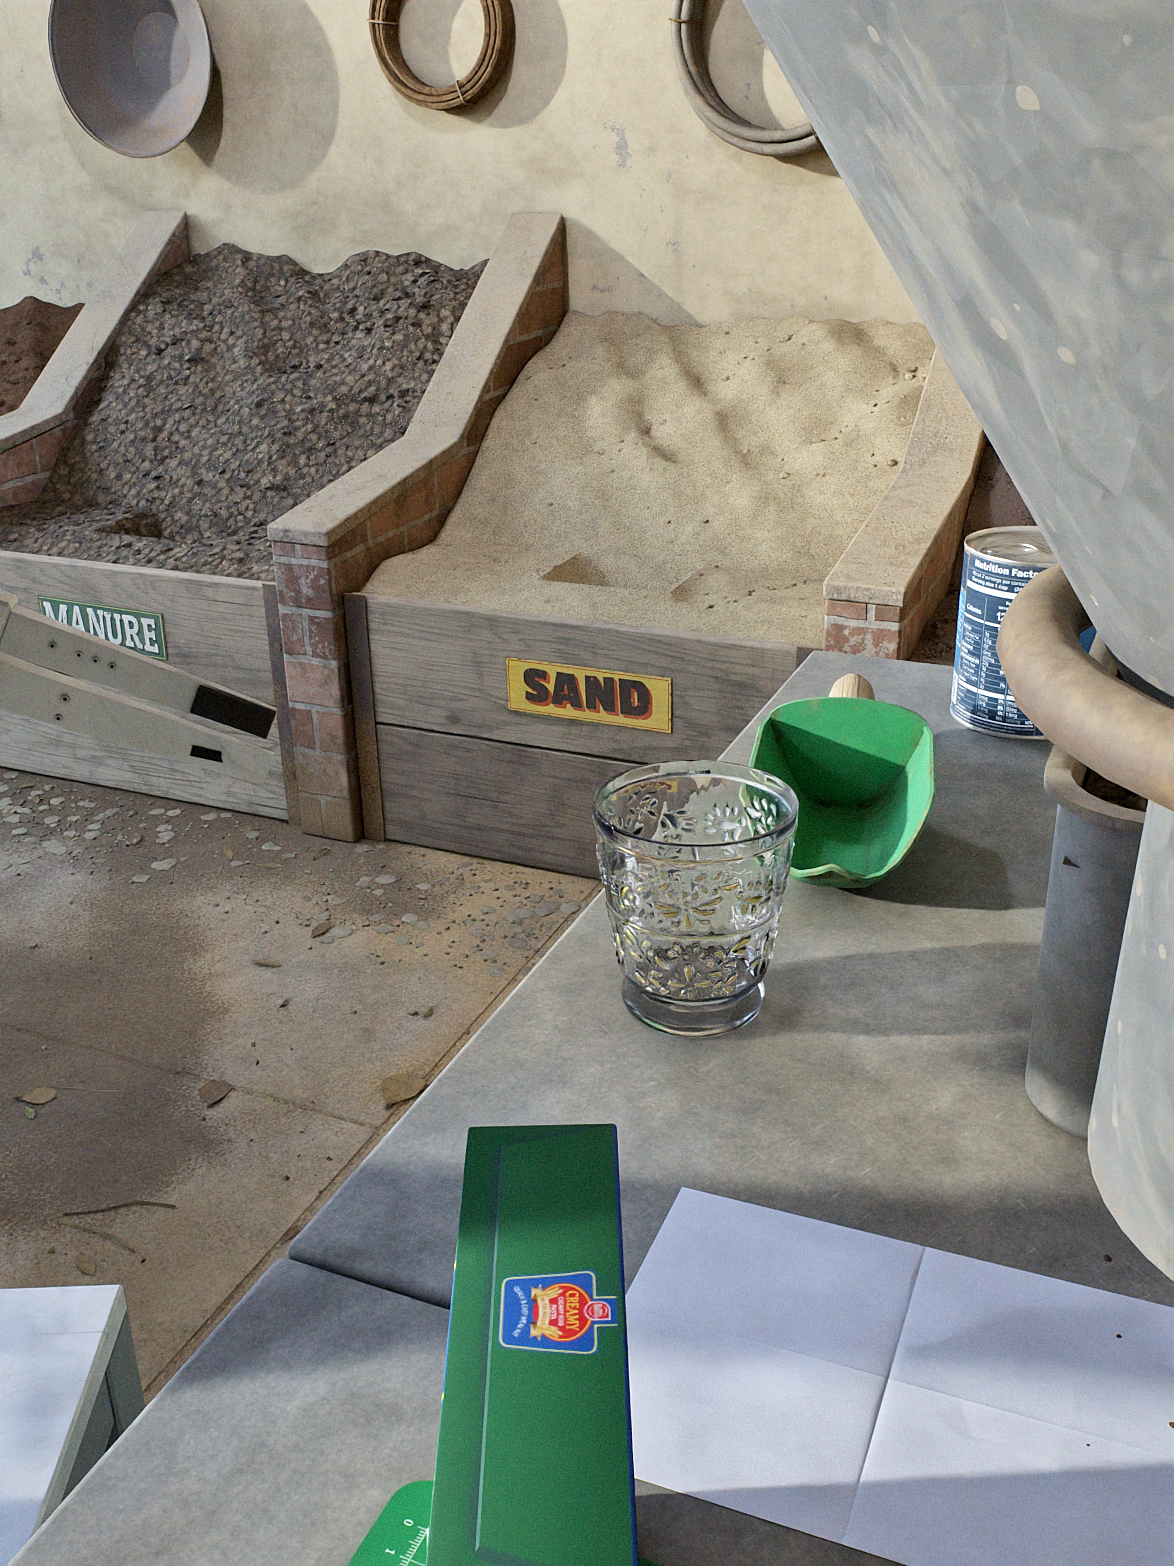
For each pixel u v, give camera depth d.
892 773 0.825
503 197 3.038
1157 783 0.150
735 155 2.822
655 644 2.250
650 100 2.846
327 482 2.839
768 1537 0.413
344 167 3.154
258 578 2.581
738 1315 0.489
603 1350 0.303
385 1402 0.459
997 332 0.135
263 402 2.962
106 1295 0.727
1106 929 0.528
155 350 3.137
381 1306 0.497
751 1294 0.498
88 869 2.540
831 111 0.136
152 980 2.208
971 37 0.106
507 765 2.445
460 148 3.035
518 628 2.337
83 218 3.467
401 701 2.483
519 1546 0.261
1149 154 0.102
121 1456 0.443
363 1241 0.525
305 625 2.466
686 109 2.826
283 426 2.924
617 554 2.565
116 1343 0.721
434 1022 2.090
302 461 2.884
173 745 0.546
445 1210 0.539
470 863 2.525
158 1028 2.091
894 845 0.759
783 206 2.822
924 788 0.757
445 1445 0.282
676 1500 0.425
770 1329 0.483
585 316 3.038
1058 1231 0.523
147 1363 1.527
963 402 2.461
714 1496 0.426
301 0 3.051
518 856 2.508
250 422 2.962
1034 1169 0.554
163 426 3.038
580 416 2.818
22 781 2.886
